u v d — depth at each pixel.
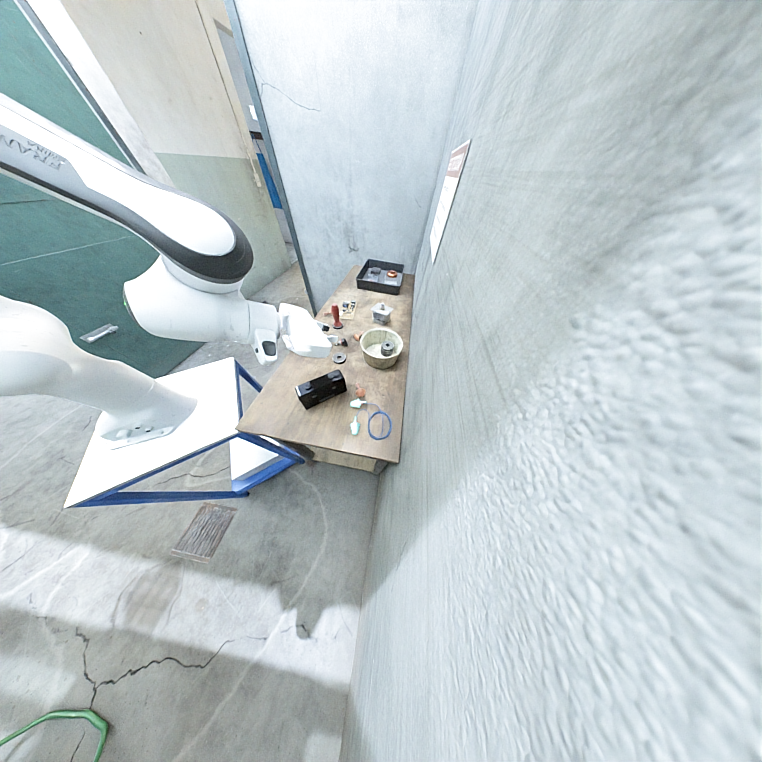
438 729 0.118
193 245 0.196
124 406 0.428
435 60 0.688
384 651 0.283
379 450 0.489
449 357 0.235
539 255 0.107
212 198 1.699
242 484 0.939
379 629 0.348
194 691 0.641
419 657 0.164
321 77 0.758
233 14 0.673
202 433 0.528
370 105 0.794
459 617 0.119
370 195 1.041
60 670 0.640
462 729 0.098
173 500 0.623
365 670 0.413
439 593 0.150
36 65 0.768
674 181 0.055
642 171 0.064
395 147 0.880
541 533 0.076
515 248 0.133
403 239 1.193
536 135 0.132
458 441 0.167
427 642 0.154
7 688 0.610
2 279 0.793
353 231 1.203
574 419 0.071
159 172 1.183
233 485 0.932
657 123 0.062
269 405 0.541
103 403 0.398
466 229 0.263
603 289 0.070
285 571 0.850
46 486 0.954
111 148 0.994
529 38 0.171
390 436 0.517
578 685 0.056
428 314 0.454
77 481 0.428
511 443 0.102
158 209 0.179
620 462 0.056
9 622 0.689
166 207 0.182
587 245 0.079
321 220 1.181
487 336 0.150
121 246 1.100
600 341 0.067
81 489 0.420
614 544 0.054
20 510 0.886
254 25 0.689
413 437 0.364
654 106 0.064
